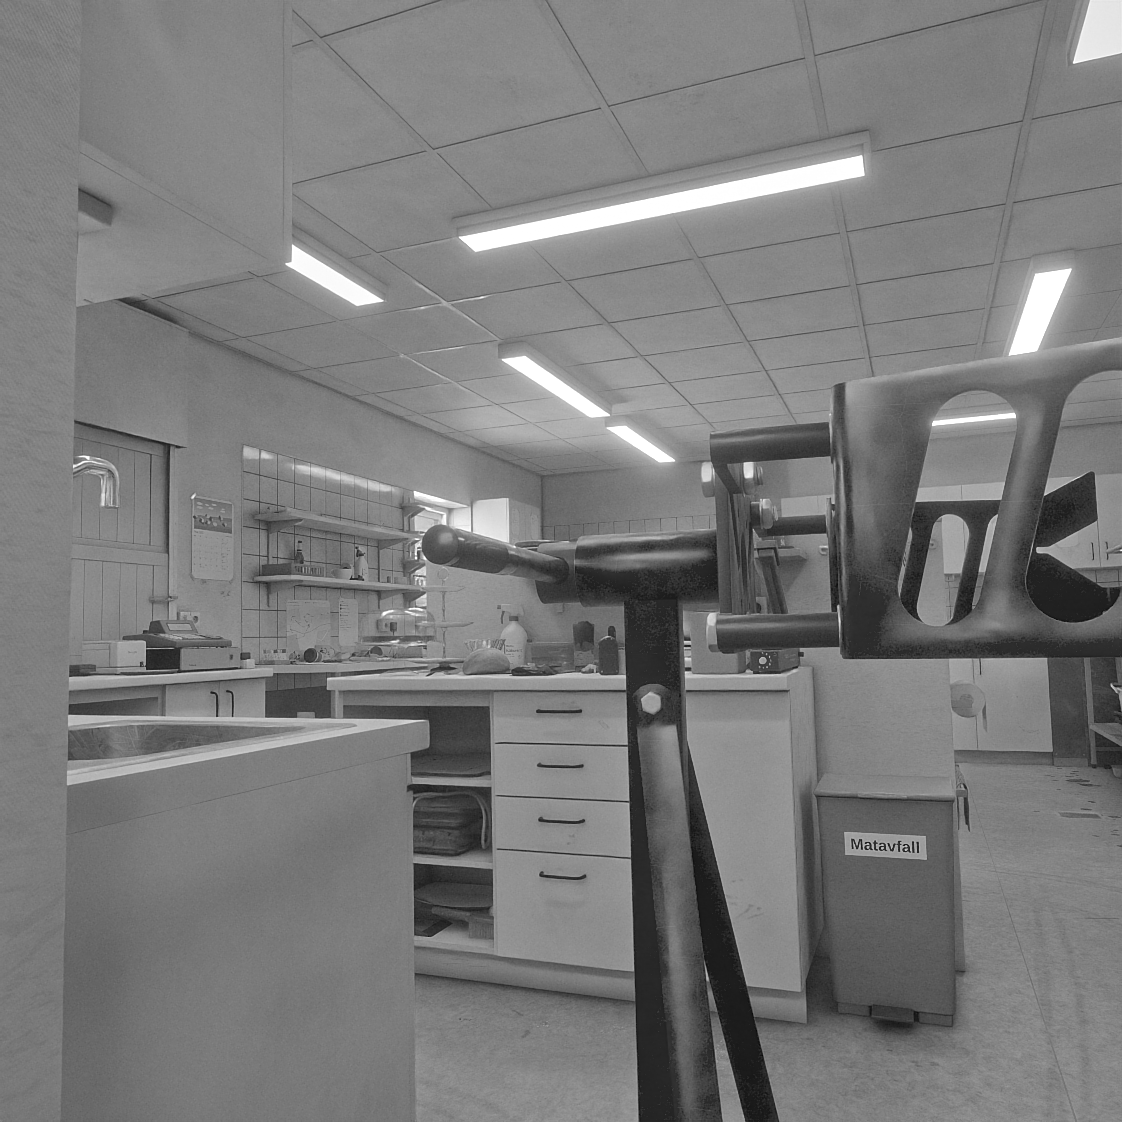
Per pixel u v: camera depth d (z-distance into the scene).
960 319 4.698
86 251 0.972
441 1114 1.942
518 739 2.624
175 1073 0.803
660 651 1.137
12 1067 0.599
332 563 5.656
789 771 2.342
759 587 2.975
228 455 4.842
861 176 3.200
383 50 2.461
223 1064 0.858
